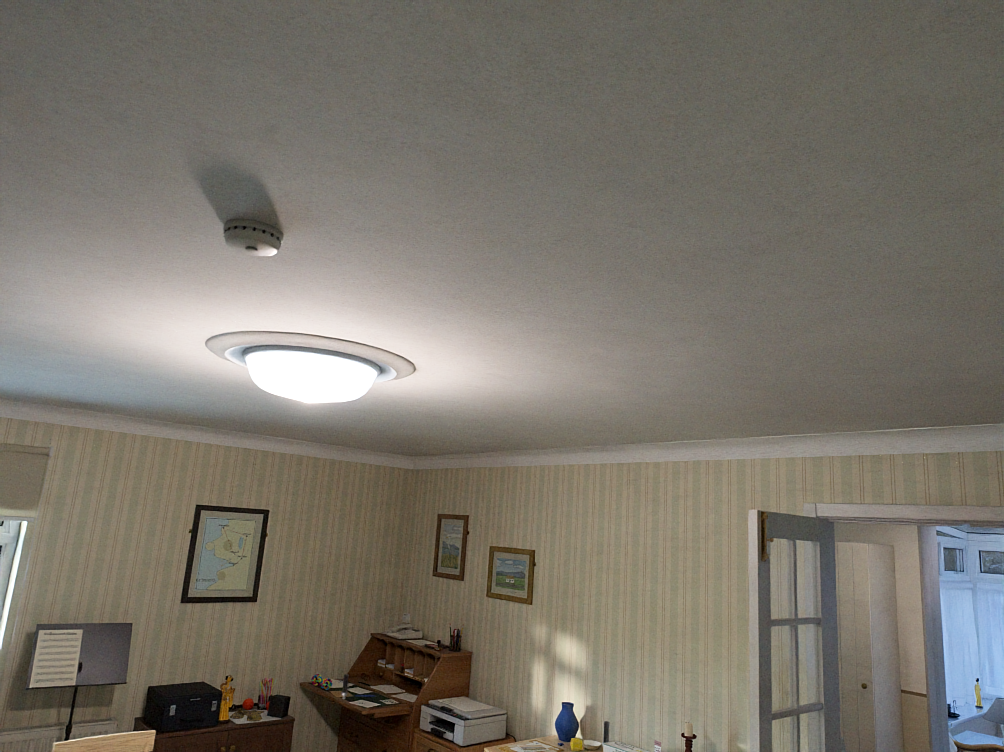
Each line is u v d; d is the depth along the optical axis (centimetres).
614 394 271.7
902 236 121.3
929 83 81.9
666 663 376.0
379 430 427.2
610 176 108.0
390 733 466.6
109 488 440.4
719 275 144.6
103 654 404.8
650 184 109.6
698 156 100.7
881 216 114.7
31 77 92.8
